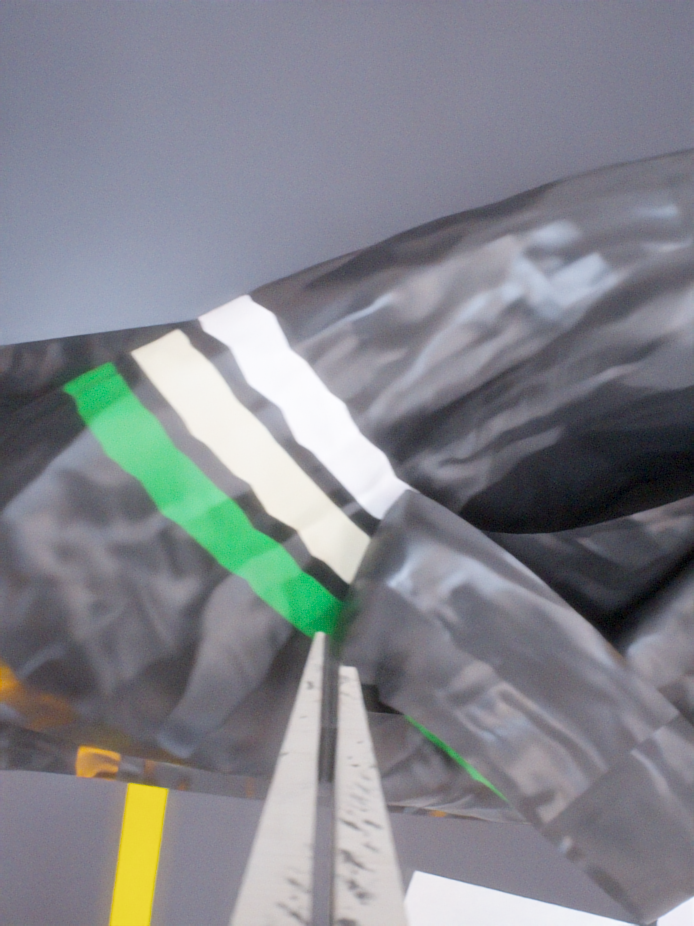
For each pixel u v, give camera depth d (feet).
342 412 0.620
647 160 0.575
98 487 0.583
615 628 0.727
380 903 0.421
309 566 0.675
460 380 0.621
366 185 0.804
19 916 0.877
